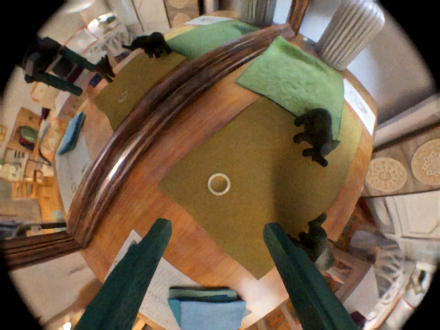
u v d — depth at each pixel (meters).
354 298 0.132
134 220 0.195
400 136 0.254
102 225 0.192
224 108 0.214
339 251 0.274
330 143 0.117
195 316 0.161
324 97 0.214
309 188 0.198
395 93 0.187
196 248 0.191
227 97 0.217
